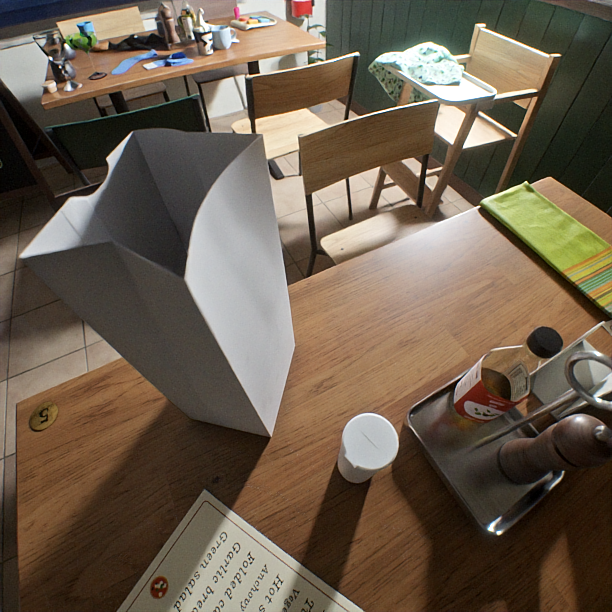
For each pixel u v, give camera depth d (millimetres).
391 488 392
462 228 667
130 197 264
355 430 307
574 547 347
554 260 594
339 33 2300
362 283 585
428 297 565
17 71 1775
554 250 608
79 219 214
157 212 307
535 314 540
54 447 420
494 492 382
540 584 329
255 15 1749
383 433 305
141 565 345
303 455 418
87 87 1175
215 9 1963
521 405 449
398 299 563
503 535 358
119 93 1480
